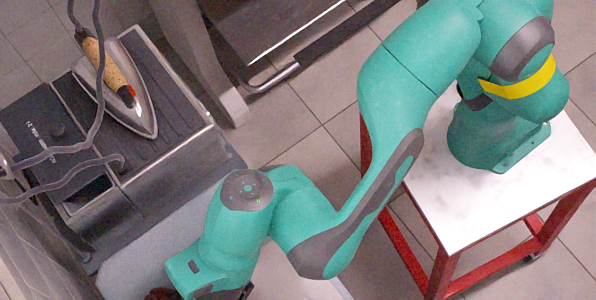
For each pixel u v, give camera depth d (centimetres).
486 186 180.3
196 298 127.1
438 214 179.0
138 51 167.0
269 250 164.2
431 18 112.0
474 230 177.1
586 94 267.1
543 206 180.4
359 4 285.2
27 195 136.9
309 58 258.8
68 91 165.1
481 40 117.9
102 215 160.9
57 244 187.9
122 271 165.2
